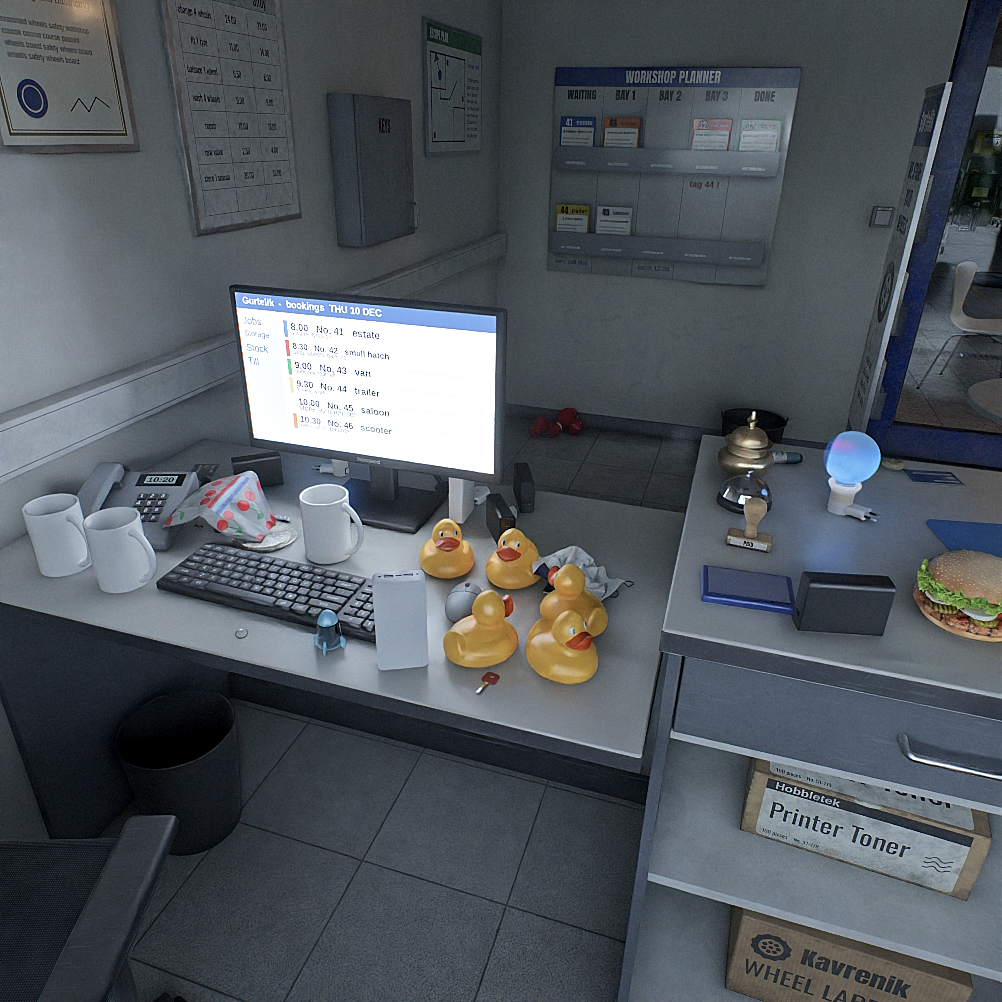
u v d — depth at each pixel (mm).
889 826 1077
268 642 1123
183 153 1629
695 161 3324
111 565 1205
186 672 1885
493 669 1078
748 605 930
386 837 1691
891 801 1079
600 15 3260
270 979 1405
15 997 894
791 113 3183
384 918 1518
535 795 1807
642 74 3291
